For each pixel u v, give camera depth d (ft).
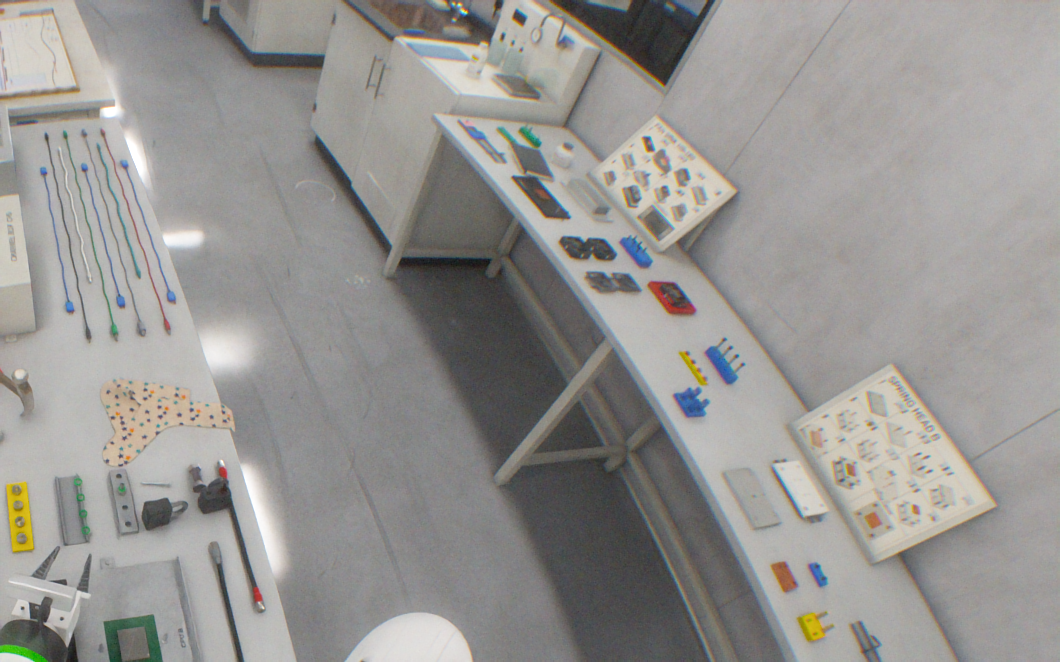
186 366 4.609
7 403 4.486
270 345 8.222
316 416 7.681
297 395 7.832
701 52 4.580
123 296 4.960
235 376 7.977
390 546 6.869
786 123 4.001
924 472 3.407
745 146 4.487
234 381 7.939
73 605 2.855
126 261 5.161
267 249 9.153
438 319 8.501
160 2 14.373
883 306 3.610
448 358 8.149
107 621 3.734
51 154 6.000
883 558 3.672
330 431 7.577
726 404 4.513
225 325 8.393
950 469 3.237
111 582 3.848
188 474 4.189
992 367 2.872
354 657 1.566
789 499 4.053
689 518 6.249
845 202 3.702
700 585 6.004
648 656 6.161
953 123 2.717
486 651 6.288
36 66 6.642
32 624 2.830
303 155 10.481
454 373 8.024
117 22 13.622
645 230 5.597
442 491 7.180
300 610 6.564
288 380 7.944
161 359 4.643
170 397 4.470
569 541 6.849
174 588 3.822
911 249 3.271
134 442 4.289
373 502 7.123
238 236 9.297
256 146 10.597
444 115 6.610
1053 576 2.627
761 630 5.358
